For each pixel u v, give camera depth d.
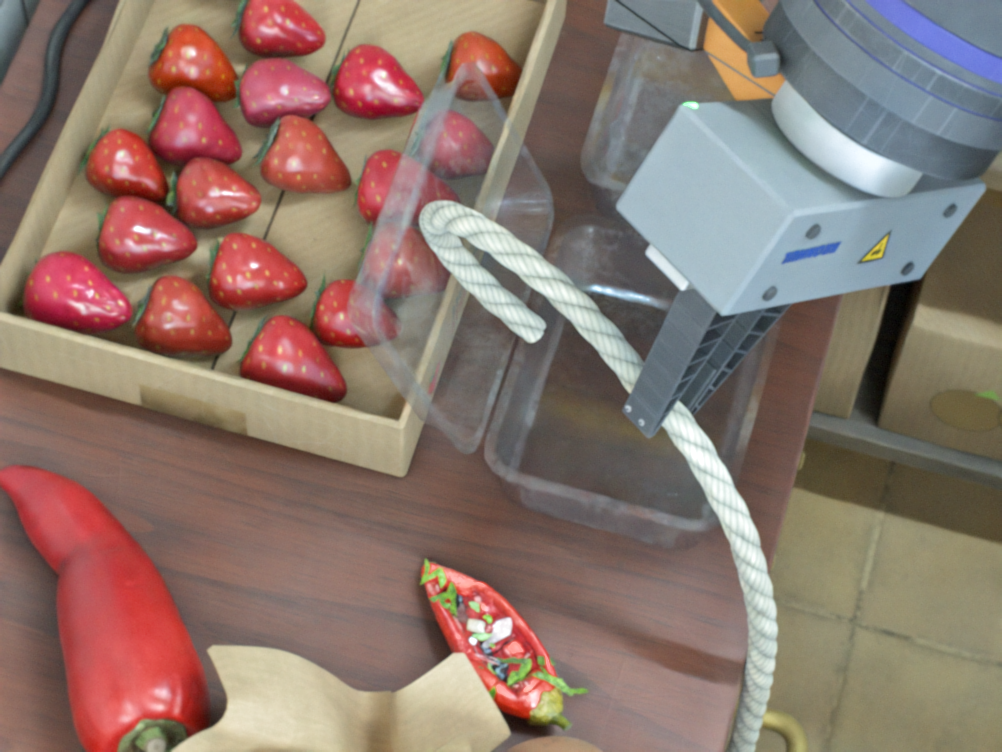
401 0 1.239
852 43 0.878
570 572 1.103
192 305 1.119
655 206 0.914
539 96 1.224
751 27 0.955
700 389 1.001
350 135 1.200
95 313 1.118
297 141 1.158
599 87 1.228
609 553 1.108
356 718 1.061
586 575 1.103
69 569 1.062
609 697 1.076
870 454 1.988
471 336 1.159
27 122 1.207
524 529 1.112
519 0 1.241
